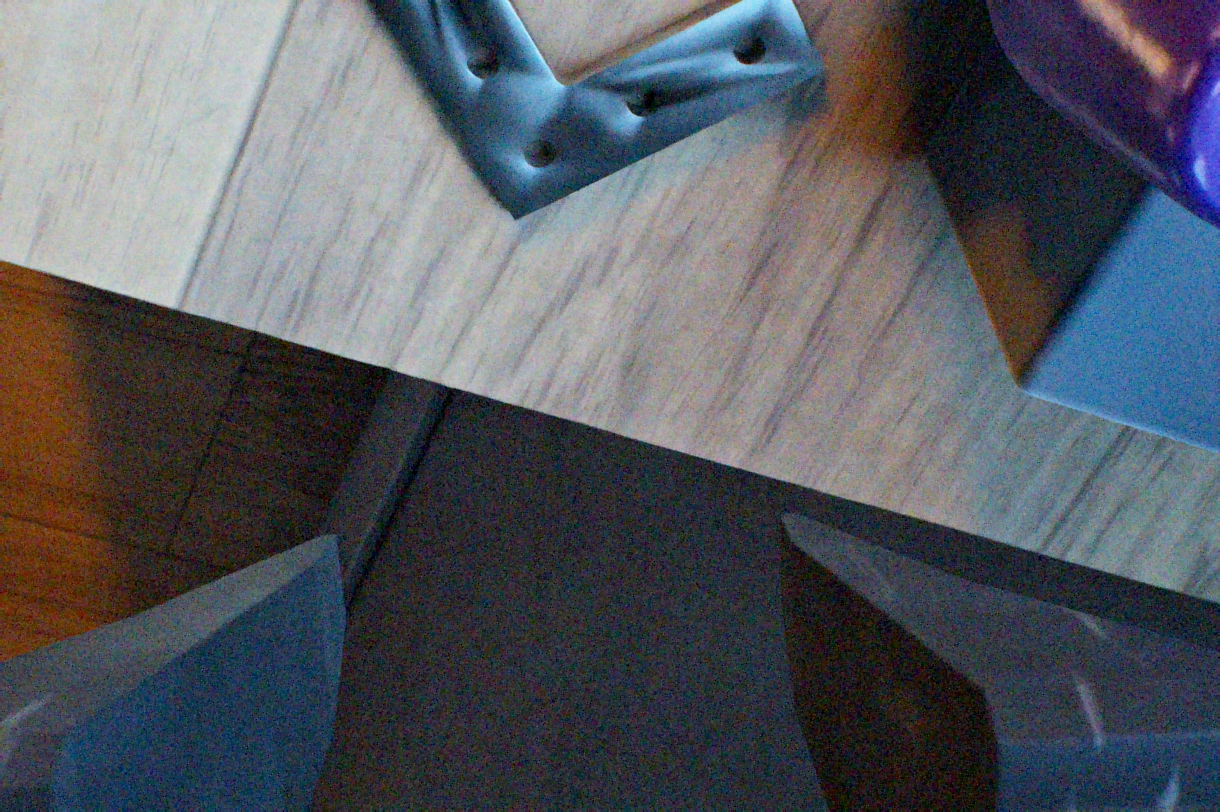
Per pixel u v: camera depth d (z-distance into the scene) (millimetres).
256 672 191
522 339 411
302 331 405
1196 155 201
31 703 159
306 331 405
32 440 1216
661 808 732
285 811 201
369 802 1060
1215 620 480
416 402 1137
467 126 377
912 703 169
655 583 790
